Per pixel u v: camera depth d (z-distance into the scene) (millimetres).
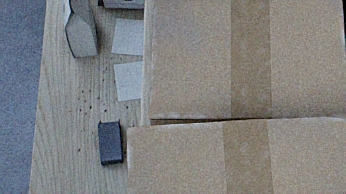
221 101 859
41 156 1851
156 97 851
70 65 1959
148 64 1023
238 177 760
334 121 800
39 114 1894
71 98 1923
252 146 776
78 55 1966
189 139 770
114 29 2018
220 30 896
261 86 873
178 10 900
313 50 901
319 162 778
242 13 909
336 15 925
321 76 888
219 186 754
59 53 1969
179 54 876
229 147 772
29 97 2879
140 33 2021
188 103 853
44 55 1961
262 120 789
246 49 890
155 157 758
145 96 1004
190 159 762
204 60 877
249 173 763
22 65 2929
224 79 871
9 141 2799
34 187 1818
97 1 2046
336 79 889
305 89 879
